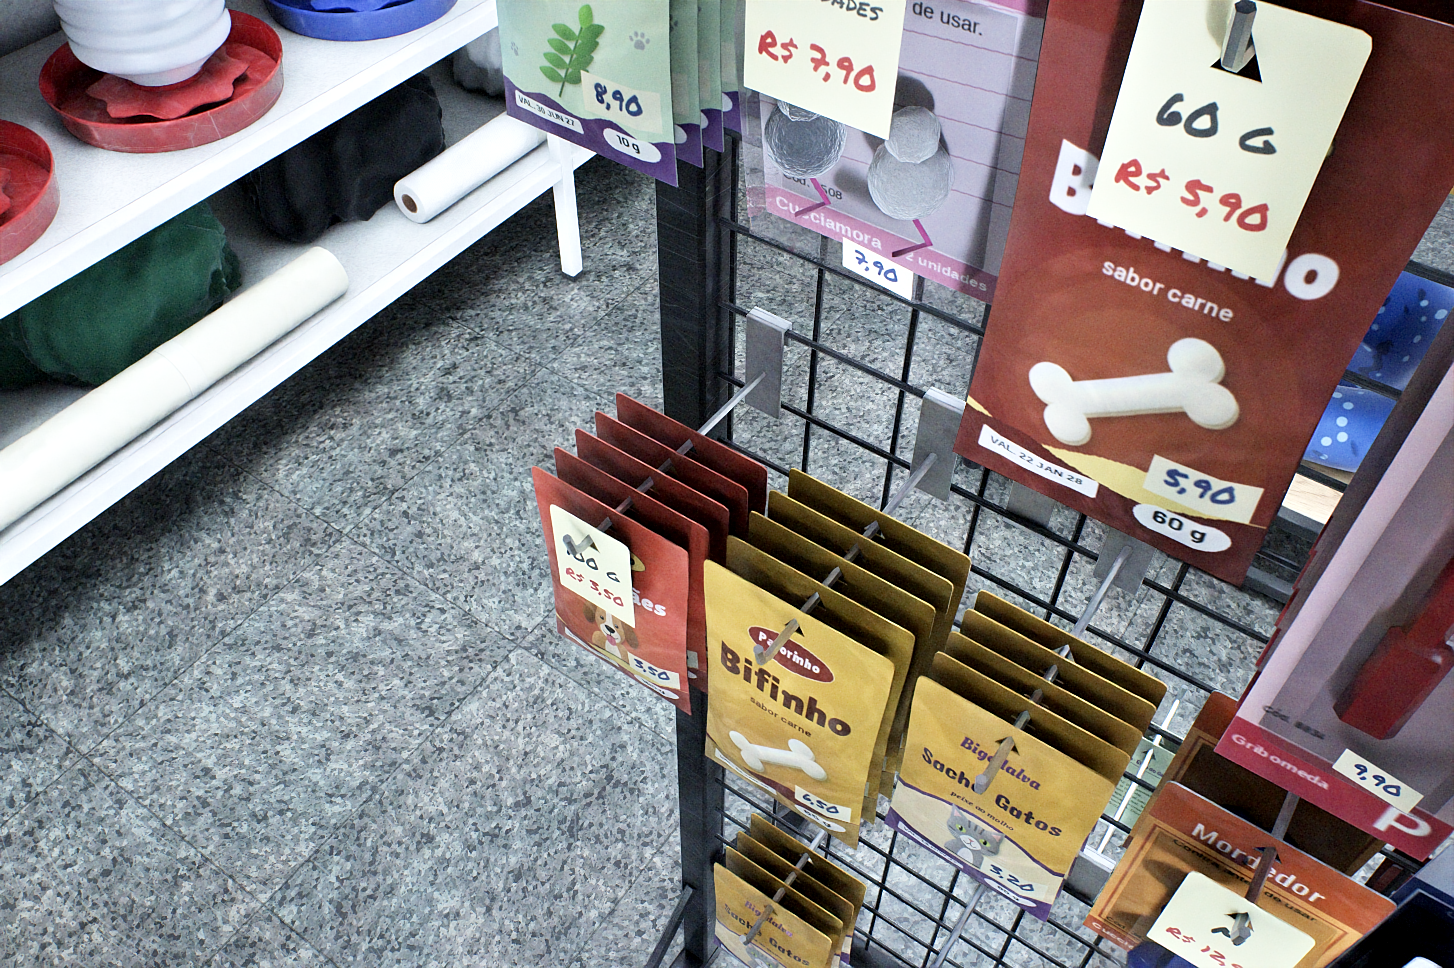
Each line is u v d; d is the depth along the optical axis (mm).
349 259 1709
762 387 635
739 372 1899
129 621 1572
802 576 524
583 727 1476
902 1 287
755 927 732
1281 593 1579
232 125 1386
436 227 1761
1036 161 308
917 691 498
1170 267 298
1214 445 324
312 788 1417
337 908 1323
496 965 1284
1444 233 2162
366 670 1526
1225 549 351
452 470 1754
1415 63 244
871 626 517
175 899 1327
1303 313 287
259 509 1701
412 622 1576
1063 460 359
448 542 1665
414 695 1503
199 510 1698
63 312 1438
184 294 1546
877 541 564
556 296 2017
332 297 1619
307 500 1713
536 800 1411
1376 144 258
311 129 1436
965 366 1915
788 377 1893
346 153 1688
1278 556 510
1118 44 277
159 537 1665
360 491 1725
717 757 642
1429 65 243
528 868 1356
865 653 500
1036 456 365
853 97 313
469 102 1986
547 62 396
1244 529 341
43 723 1470
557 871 1354
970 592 1619
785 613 517
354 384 1871
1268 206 266
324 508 1703
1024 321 337
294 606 1591
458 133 1925
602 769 1438
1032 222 318
